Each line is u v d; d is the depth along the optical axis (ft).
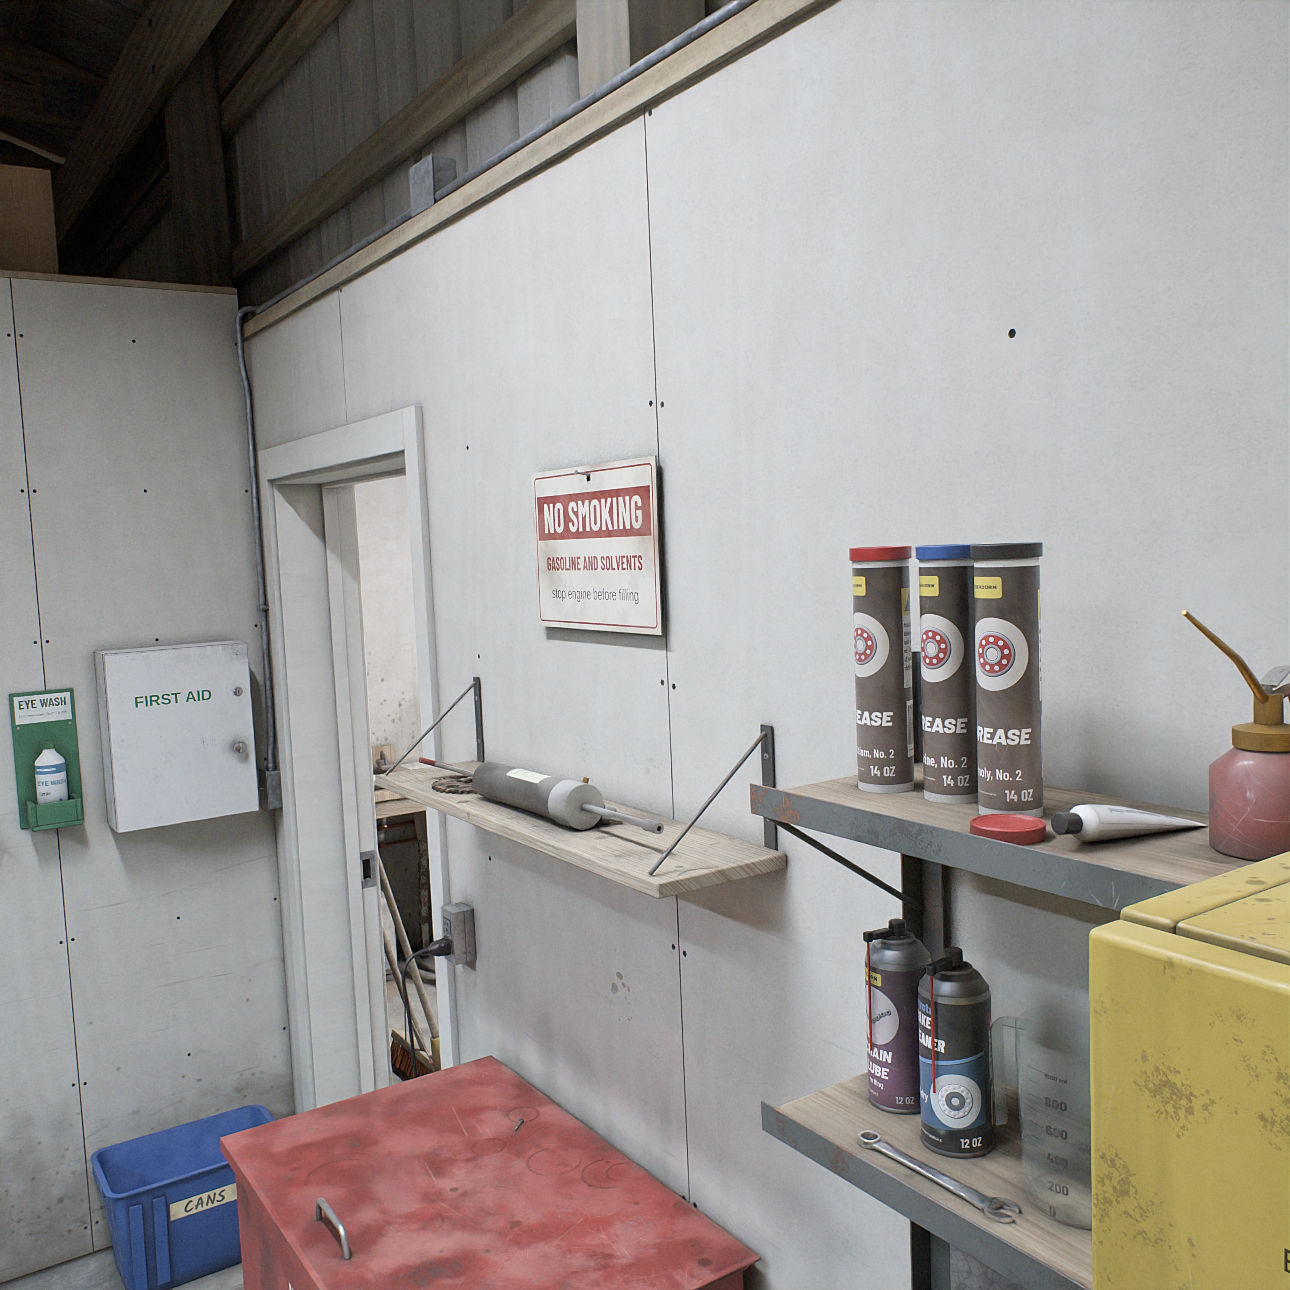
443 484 7.441
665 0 5.569
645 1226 5.512
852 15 4.244
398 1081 13.639
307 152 10.741
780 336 4.705
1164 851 2.953
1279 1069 1.726
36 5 14.334
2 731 9.885
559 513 6.180
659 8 5.553
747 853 4.941
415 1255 5.364
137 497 10.381
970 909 4.129
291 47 10.513
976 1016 3.511
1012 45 3.696
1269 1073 1.739
